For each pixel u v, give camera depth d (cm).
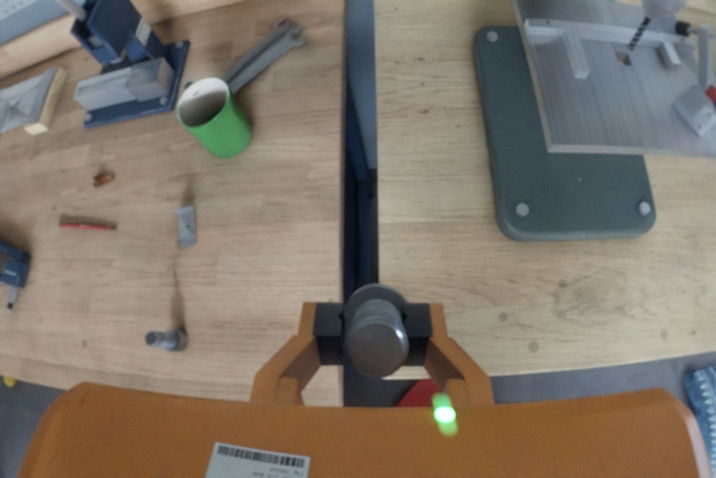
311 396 47.6
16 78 71.0
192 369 49.9
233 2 65.2
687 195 48.4
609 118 31.3
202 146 58.1
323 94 58.0
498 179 48.4
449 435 9.7
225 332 50.7
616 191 46.3
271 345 49.7
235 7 65.4
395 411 10.3
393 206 52.5
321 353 14.0
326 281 51.0
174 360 50.4
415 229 51.4
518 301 47.8
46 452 8.3
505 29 54.0
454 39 58.3
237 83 58.7
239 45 62.6
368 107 104.8
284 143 56.5
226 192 55.6
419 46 58.6
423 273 50.0
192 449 9.2
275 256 52.5
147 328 51.9
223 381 49.1
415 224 51.6
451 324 48.1
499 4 59.6
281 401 11.3
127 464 8.7
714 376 112.5
